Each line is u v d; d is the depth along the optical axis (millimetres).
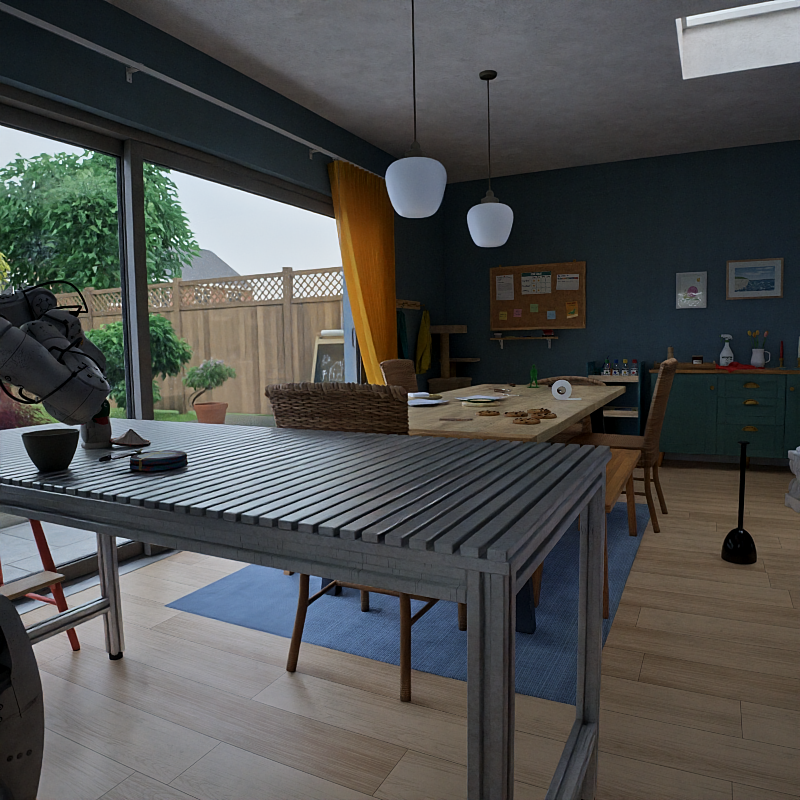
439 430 2123
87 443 1374
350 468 1106
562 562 2877
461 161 5279
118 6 2683
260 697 1808
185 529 879
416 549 700
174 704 1770
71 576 2728
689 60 3563
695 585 2564
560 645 2081
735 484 4329
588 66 3428
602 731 1608
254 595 2563
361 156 4641
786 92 3749
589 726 1283
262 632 2234
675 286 5181
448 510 828
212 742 1593
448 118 4244
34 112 2502
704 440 4797
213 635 2212
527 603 2172
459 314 6092
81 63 2546
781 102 3916
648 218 5229
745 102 3931
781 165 4738
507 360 5911
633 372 5098
